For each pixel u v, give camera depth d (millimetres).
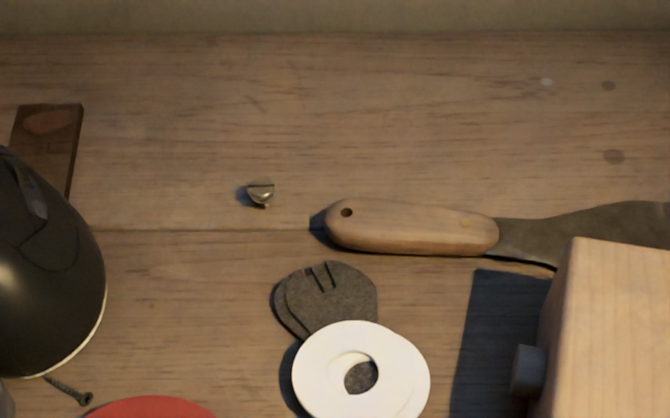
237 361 334
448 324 342
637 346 262
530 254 352
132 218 376
